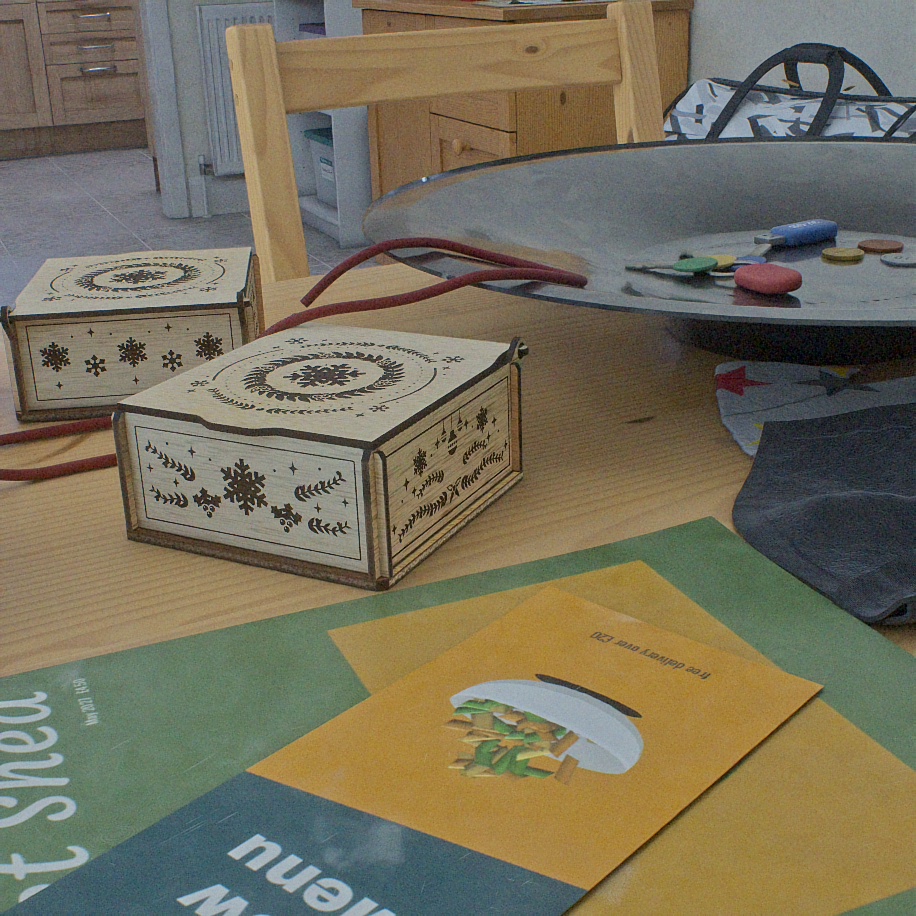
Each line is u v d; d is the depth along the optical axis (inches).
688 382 26.33
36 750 14.64
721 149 36.71
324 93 42.06
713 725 14.55
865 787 13.50
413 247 25.71
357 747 14.38
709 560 18.38
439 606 17.43
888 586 17.43
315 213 183.44
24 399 25.22
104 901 12.20
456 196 31.86
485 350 21.38
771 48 112.25
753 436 23.18
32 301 25.27
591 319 30.84
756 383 25.85
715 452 22.78
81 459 22.96
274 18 193.66
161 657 16.45
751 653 16.05
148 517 20.09
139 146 270.79
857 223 32.89
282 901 12.12
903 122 79.23
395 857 12.64
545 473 22.17
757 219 33.54
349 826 13.10
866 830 12.86
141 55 213.25
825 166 35.52
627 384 26.34
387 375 20.38
